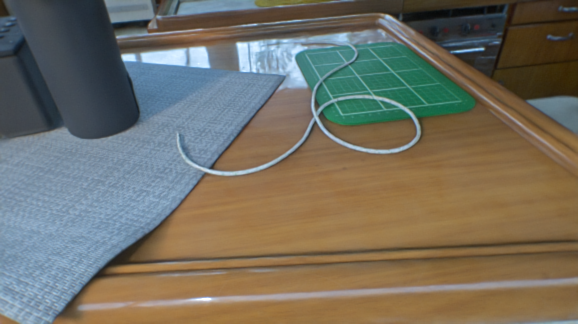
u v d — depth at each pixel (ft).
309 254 0.829
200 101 1.479
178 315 0.706
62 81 1.141
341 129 1.262
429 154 1.119
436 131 1.222
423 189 0.990
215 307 0.705
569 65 5.319
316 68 1.685
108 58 1.176
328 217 0.921
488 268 0.717
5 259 0.791
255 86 1.569
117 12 5.581
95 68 1.151
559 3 4.734
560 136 1.089
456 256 0.767
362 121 1.276
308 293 0.706
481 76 1.440
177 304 0.706
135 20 5.687
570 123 2.772
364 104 1.377
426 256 0.767
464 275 0.711
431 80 1.521
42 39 1.063
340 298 0.703
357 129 1.257
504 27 4.882
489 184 0.994
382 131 1.238
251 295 0.707
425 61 1.691
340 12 4.332
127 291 0.717
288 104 1.432
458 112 1.311
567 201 0.927
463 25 4.710
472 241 0.838
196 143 1.222
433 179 1.022
